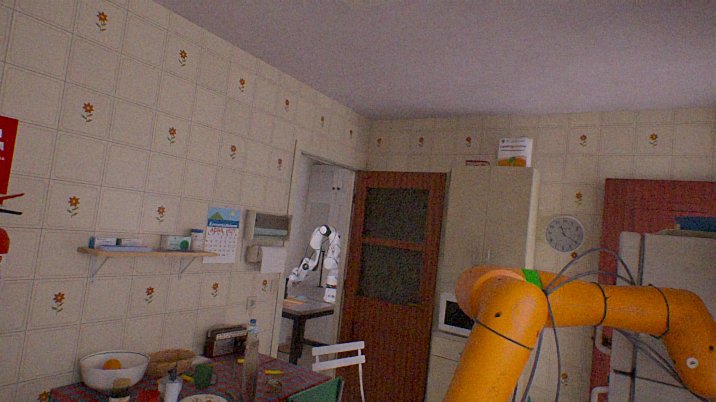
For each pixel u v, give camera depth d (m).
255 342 1.852
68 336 1.811
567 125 2.993
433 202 3.258
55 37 1.703
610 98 2.640
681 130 2.657
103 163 1.889
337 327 3.634
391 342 3.320
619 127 2.830
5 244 1.480
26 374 1.689
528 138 2.956
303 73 2.800
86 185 1.835
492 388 0.703
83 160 1.819
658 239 1.259
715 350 0.829
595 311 0.897
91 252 1.758
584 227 2.869
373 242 3.504
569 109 2.929
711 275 1.189
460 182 3.020
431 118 3.528
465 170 3.012
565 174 2.965
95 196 1.869
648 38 1.875
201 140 2.314
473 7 1.781
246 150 2.592
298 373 2.248
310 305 3.729
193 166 2.282
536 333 0.718
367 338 3.438
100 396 1.736
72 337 1.824
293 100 2.924
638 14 1.699
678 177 2.638
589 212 2.864
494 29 1.946
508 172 2.859
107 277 1.934
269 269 2.661
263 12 2.027
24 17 1.613
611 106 2.779
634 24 1.775
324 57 2.492
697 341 0.850
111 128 1.909
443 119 3.473
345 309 3.576
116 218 1.952
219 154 2.422
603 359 2.619
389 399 3.281
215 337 2.337
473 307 0.828
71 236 1.797
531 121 3.120
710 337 0.848
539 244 3.000
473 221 2.942
